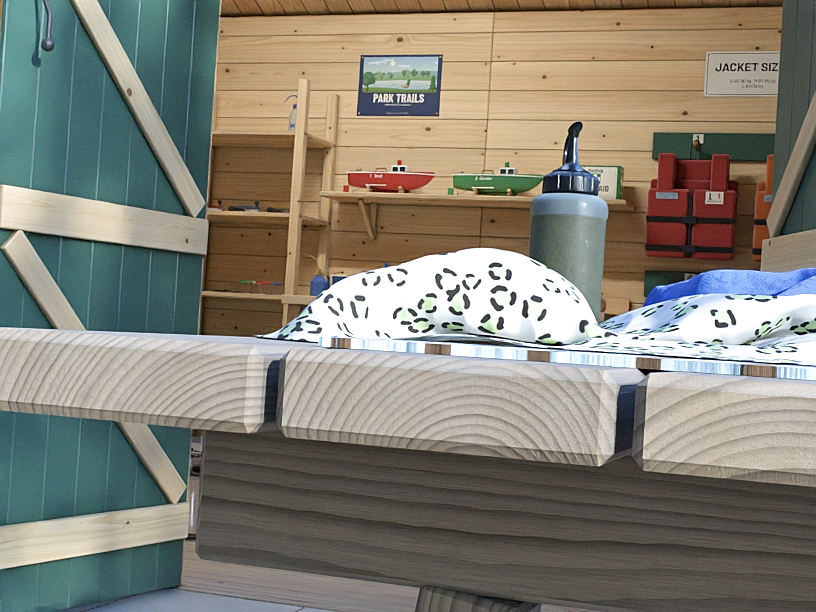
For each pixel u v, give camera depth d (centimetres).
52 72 318.5
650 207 575.8
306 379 43.5
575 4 603.5
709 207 567.4
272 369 45.2
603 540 52.9
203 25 368.5
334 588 387.3
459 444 41.8
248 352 44.4
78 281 329.6
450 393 41.9
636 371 46.1
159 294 357.2
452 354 48.9
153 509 356.0
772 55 574.9
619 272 593.5
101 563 342.0
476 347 48.6
